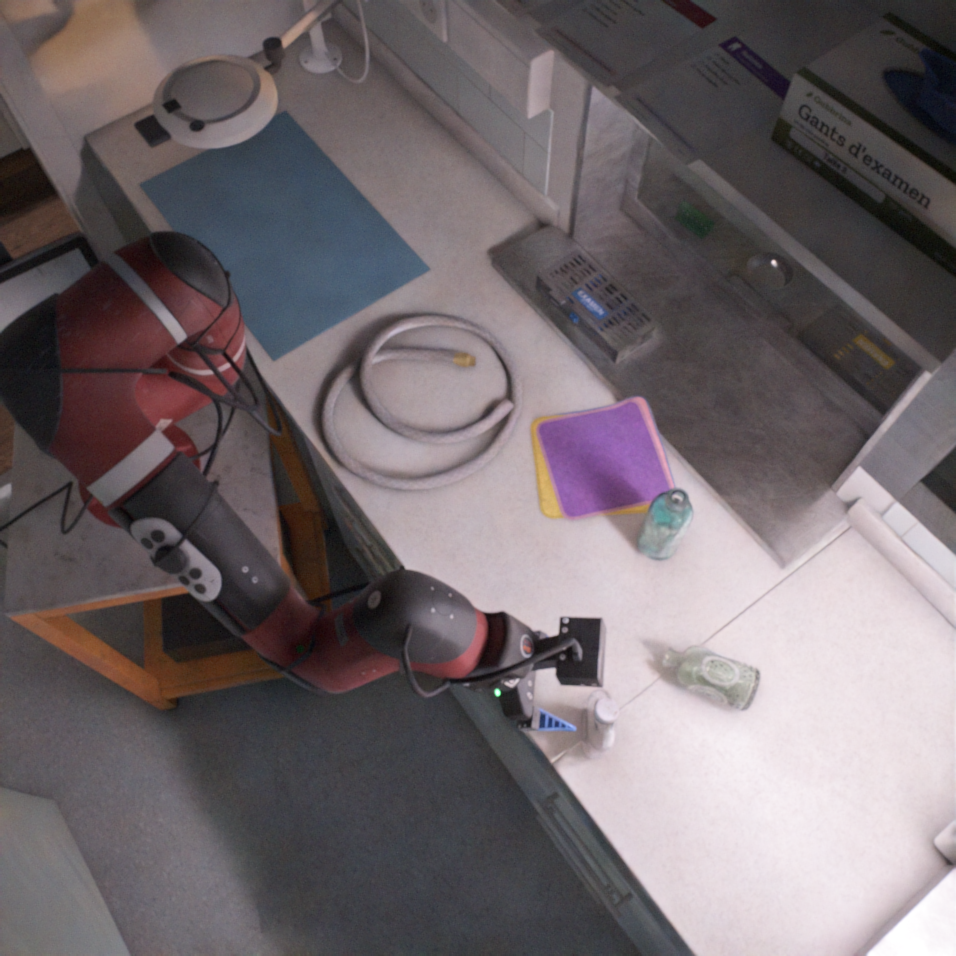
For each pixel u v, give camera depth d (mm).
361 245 1609
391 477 1377
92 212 1885
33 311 806
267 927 1909
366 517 1380
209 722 2111
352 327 1530
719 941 1093
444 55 1600
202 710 2124
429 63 1665
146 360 845
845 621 1276
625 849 1143
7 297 1062
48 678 2167
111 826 2009
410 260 1591
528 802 2015
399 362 1495
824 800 1166
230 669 2016
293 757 2070
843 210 745
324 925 1909
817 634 1268
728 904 1112
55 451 824
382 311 1544
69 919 1642
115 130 1759
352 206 1652
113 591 1434
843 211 745
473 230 1624
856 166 726
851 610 1283
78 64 1647
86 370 802
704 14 862
